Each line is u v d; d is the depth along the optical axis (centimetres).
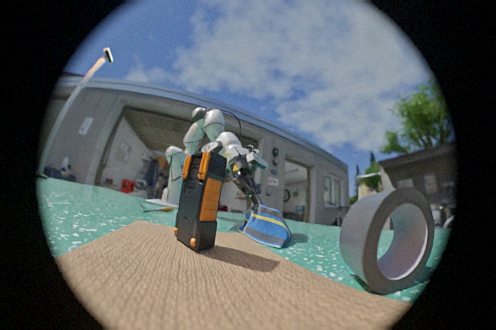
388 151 801.5
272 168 226.7
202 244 16.6
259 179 212.4
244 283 10.0
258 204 35.5
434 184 107.3
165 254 12.5
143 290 5.3
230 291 8.4
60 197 10.1
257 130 228.4
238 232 35.5
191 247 16.3
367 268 6.1
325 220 275.9
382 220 6.9
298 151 268.8
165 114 177.4
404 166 199.8
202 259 14.0
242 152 44.4
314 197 273.2
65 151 70.7
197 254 15.2
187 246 17.2
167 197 68.8
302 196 561.0
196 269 11.2
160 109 166.6
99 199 26.3
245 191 36.6
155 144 297.8
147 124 196.0
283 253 20.4
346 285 7.7
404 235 7.2
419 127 396.2
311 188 287.6
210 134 61.5
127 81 128.6
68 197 13.1
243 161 42.0
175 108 167.9
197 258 14.0
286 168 421.5
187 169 21.7
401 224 8.1
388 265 6.8
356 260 7.5
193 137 78.2
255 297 7.8
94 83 94.9
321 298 6.8
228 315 5.4
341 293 6.7
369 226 7.3
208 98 192.8
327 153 325.8
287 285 9.7
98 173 113.7
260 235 27.9
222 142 48.8
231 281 10.1
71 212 9.1
